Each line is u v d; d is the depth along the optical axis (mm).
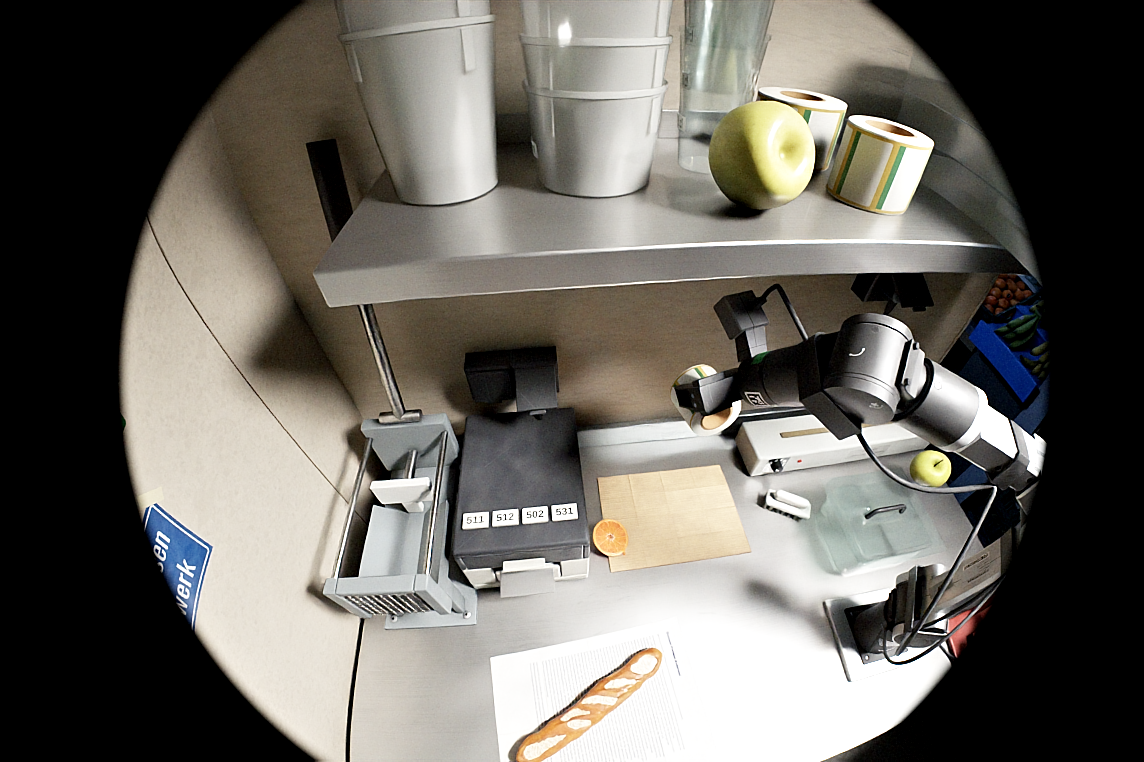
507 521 558
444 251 264
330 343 605
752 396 405
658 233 280
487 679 558
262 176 421
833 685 537
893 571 652
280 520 468
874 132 281
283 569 459
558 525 560
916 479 698
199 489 345
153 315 301
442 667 567
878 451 790
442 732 506
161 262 309
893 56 393
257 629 389
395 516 595
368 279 260
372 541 551
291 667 431
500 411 764
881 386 276
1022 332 1299
